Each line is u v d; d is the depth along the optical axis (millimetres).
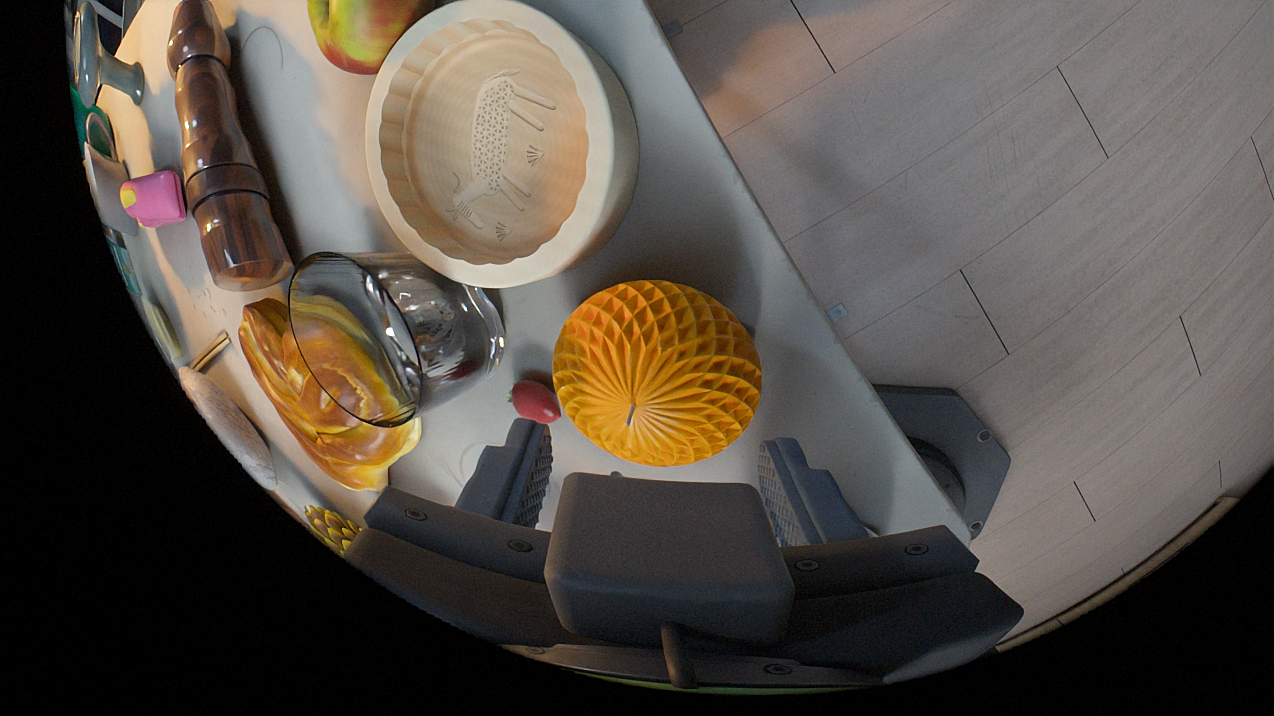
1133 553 645
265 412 245
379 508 63
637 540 60
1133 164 945
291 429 209
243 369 255
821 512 114
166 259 277
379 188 249
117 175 267
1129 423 800
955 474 734
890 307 916
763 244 280
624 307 220
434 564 51
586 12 314
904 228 950
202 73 266
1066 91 990
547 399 243
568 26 313
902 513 233
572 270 280
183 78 256
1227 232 886
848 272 936
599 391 195
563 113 287
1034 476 793
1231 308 837
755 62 1035
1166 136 952
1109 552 673
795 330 268
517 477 114
